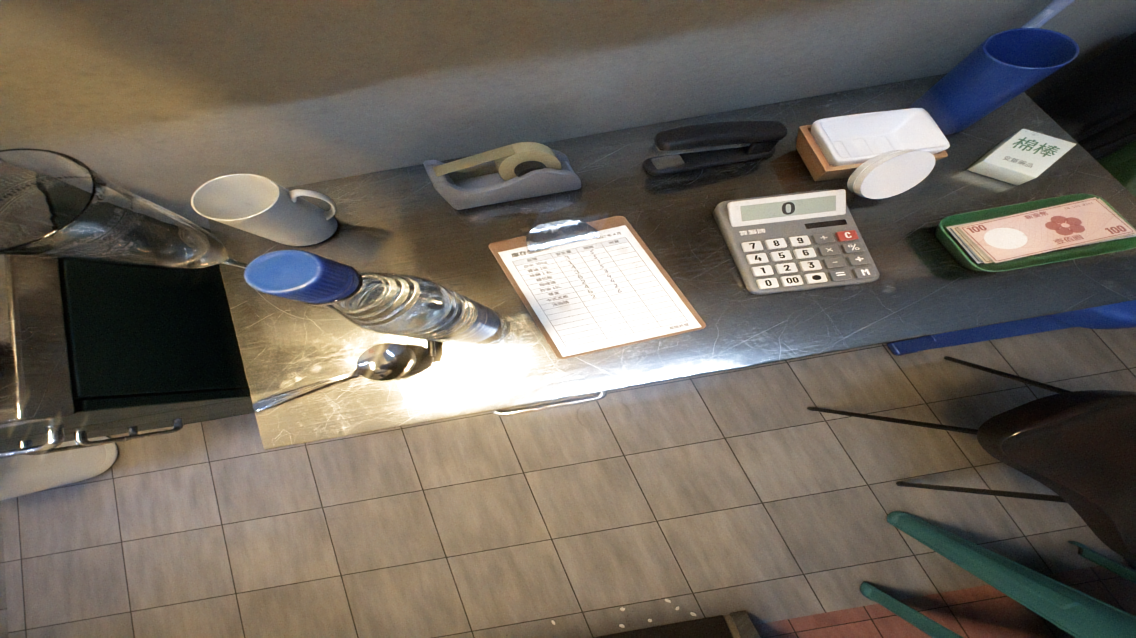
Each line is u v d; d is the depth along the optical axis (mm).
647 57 335
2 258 294
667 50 331
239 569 1001
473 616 948
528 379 359
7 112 283
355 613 962
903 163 340
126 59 259
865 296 365
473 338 301
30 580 1018
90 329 320
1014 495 736
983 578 744
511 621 942
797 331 359
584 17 286
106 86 276
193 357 389
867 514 967
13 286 289
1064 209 349
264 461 1072
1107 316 629
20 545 1043
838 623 909
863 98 424
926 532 876
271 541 1016
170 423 781
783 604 924
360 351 374
